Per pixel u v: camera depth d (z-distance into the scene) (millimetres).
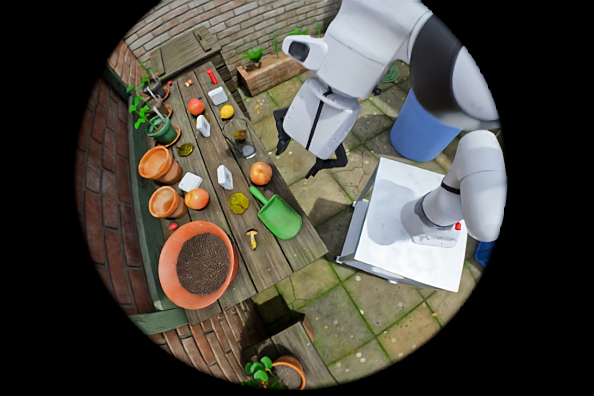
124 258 509
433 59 108
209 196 690
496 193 282
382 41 173
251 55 1905
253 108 2010
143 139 859
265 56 2084
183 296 474
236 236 611
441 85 111
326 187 1508
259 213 606
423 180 703
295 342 730
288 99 2003
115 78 824
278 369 596
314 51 212
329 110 255
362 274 1204
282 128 346
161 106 858
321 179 1544
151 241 575
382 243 630
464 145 378
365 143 1636
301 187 1538
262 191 669
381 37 170
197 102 837
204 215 660
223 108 813
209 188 705
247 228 618
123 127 845
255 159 734
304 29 2035
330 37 194
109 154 660
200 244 554
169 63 1273
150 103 880
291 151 1706
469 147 361
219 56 1288
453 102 112
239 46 1859
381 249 622
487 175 309
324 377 645
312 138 298
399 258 600
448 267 558
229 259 524
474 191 323
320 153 309
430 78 116
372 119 1739
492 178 300
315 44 207
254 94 2072
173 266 525
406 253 603
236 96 1626
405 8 143
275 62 2014
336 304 1147
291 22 1902
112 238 499
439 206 453
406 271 579
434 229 526
